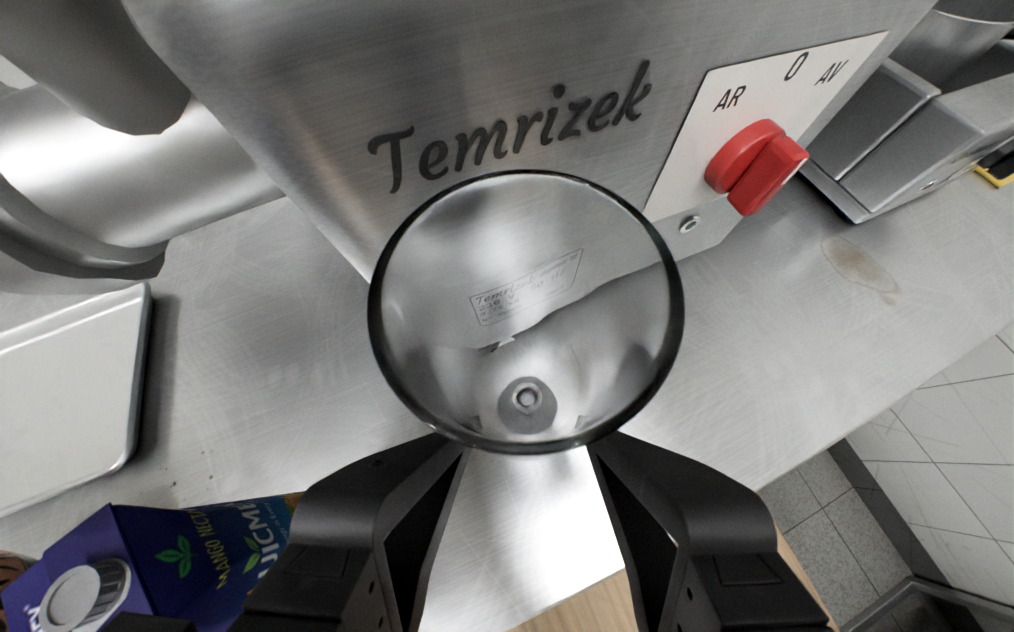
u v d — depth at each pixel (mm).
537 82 80
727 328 272
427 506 99
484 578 201
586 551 206
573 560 204
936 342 261
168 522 94
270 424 245
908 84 230
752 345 265
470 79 73
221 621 94
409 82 68
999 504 615
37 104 104
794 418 238
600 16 71
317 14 52
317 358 268
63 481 225
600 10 70
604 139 108
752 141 128
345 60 60
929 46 237
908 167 249
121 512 85
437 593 197
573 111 93
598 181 127
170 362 269
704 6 78
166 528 92
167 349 274
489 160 97
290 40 53
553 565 203
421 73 67
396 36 60
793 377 252
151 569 81
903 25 111
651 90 96
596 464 117
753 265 299
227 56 52
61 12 81
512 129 90
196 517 103
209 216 152
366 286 298
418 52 64
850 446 918
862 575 850
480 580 200
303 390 257
